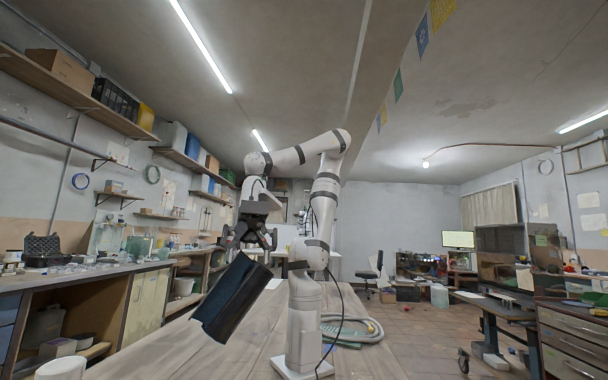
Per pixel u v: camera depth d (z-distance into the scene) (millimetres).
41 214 1920
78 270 1606
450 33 1752
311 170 5521
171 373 595
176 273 3707
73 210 2166
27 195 1824
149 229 3135
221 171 5261
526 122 2935
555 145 3539
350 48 1937
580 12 1549
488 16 1608
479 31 1723
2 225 1688
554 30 1685
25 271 1475
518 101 2523
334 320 1042
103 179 2448
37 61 1709
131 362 634
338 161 907
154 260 2297
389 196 6175
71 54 2090
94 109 2124
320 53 2005
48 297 1997
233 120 3273
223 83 2424
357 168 5183
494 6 1539
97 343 1875
